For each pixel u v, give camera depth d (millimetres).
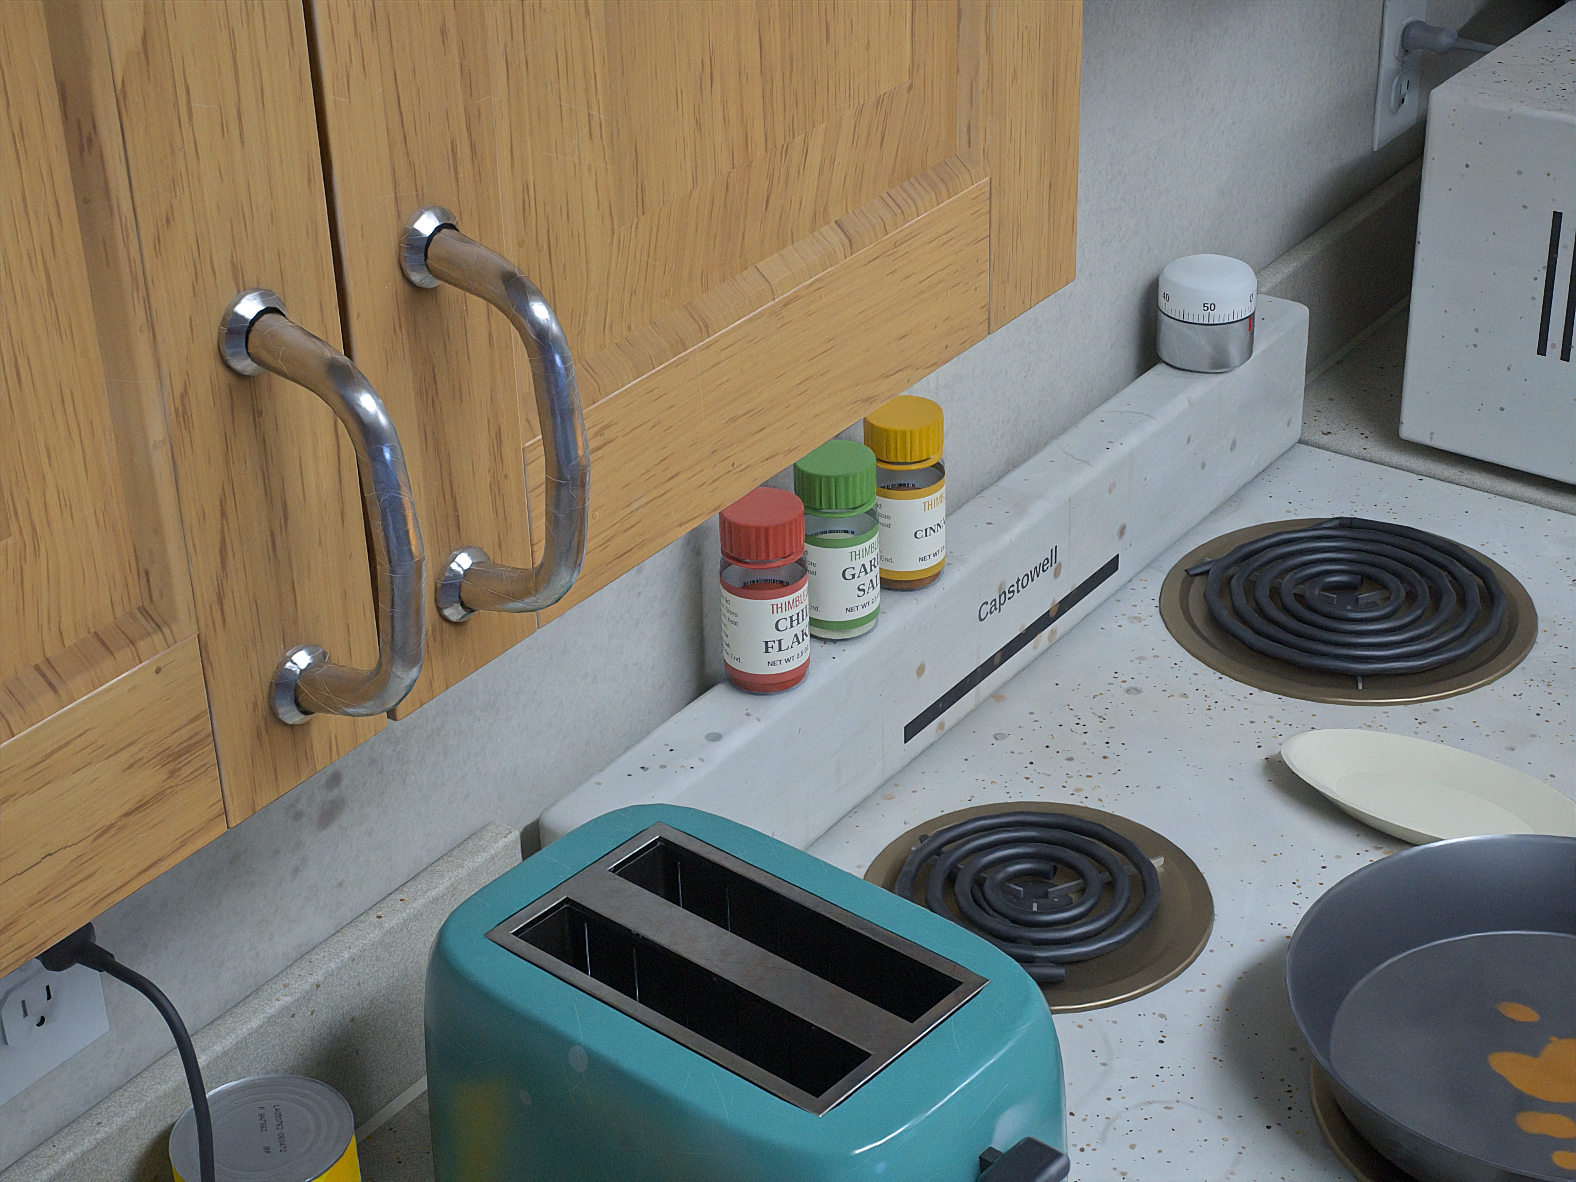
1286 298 1910
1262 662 1635
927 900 1418
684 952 1086
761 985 1067
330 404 625
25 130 577
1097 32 1629
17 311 586
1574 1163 1217
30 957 635
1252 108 1831
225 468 644
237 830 1191
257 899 1214
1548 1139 1233
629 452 775
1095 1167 1253
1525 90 1735
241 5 609
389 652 650
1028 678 1629
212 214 618
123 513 632
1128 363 1782
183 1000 1192
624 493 779
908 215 866
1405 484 1832
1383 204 2009
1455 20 2082
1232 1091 1297
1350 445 1885
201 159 611
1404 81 2014
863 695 1479
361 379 624
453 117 676
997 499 1603
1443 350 1812
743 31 767
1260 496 1823
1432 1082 1269
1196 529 1785
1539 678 1612
